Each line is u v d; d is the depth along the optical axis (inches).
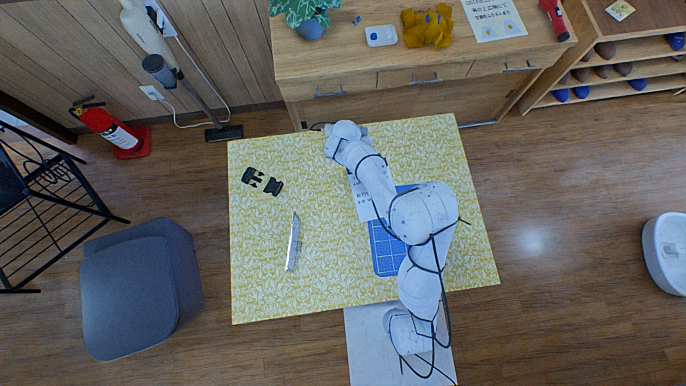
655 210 71.67
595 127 78.16
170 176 74.15
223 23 53.95
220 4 50.52
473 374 61.62
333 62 47.46
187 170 74.62
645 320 64.60
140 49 56.43
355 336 41.84
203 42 57.10
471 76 54.16
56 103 66.17
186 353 62.72
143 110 72.74
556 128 78.03
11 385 61.02
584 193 72.92
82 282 50.92
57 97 64.56
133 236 54.54
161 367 61.95
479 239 40.96
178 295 51.87
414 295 24.85
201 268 67.73
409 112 64.33
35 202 72.21
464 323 64.45
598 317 64.76
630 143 76.78
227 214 71.36
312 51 48.08
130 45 55.29
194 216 71.22
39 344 63.21
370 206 42.18
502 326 64.25
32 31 49.96
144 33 45.49
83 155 75.78
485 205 72.01
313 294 38.88
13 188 48.71
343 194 42.82
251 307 38.42
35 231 63.84
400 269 25.79
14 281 66.91
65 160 68.71
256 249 40.56
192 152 76.03
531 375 61.55
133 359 62.38
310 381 61.22
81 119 62.66
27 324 64.35
